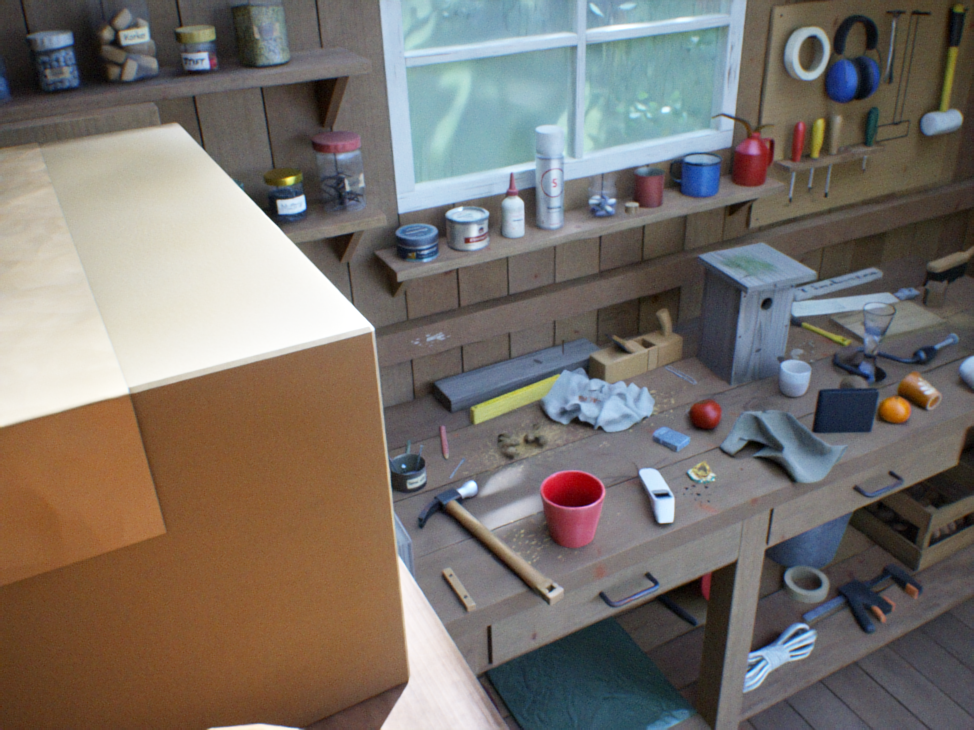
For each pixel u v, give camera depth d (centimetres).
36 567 26.1
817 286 238.2
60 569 26.6
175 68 143.9
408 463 172.5
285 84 156.3
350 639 33.8
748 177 204.8
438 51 167.3
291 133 160.3
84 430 25.2
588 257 204.4
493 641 149.9
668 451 177.7
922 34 223.3
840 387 190.8
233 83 137.6
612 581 158.4
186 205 38.9
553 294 198.2
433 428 186.6
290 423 28.5
